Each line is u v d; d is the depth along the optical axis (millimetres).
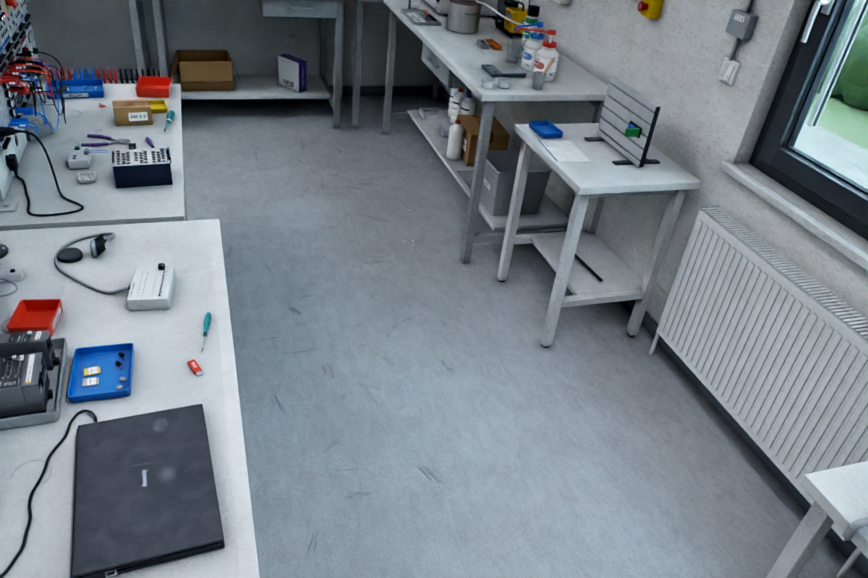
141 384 1482
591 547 2202
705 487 2459
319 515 2197
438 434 2539
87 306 1682
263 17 4949
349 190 4090
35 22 4548
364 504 2249
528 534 2218
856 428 2044
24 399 1345
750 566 2204
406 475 2366
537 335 3100
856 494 1458
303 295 3170
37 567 1118
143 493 1223
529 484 2388
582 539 2223
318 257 3449
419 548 2134
